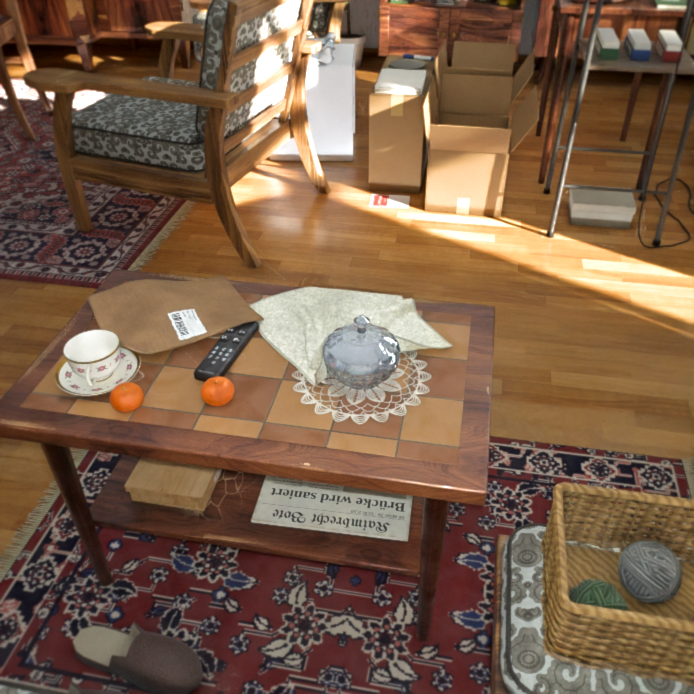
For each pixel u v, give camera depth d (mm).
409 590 1423
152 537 1533
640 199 2839
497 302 2265
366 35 4279
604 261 2465
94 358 1199
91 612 1390
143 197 2893
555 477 1661
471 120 2925
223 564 1476
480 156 2608
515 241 2584
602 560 1073
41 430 1090
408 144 2798
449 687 1265
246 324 1277
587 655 931
